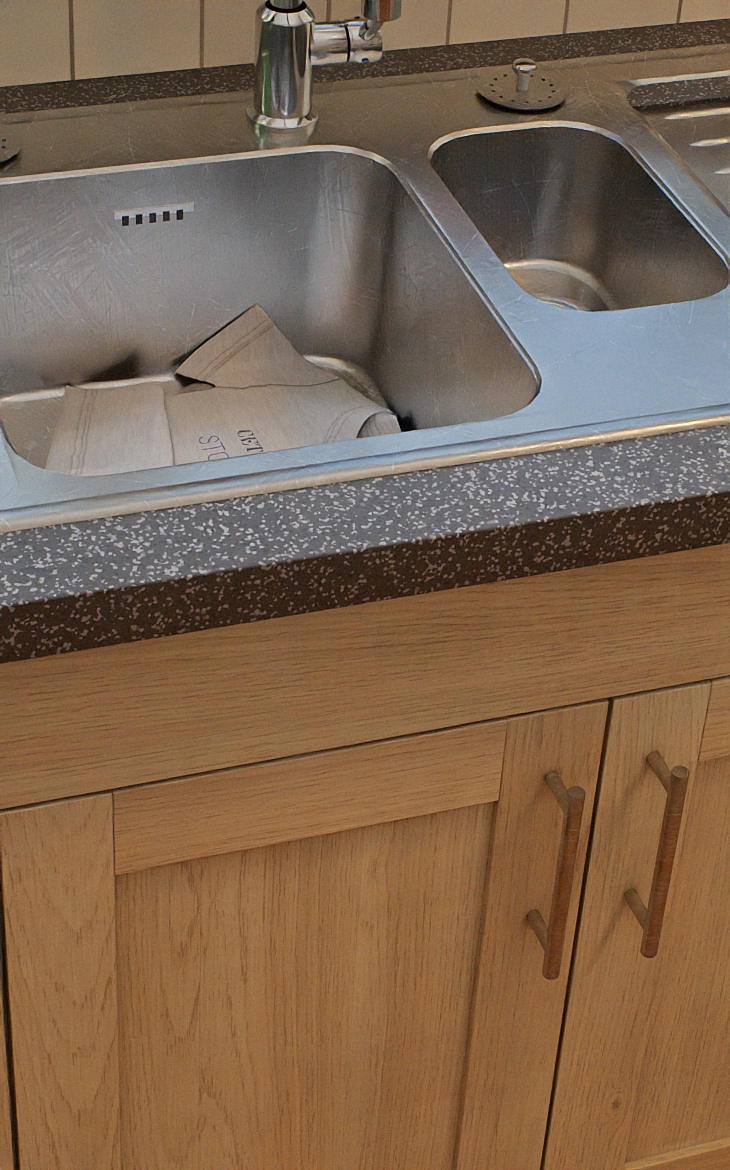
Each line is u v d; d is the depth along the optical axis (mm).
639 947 1656
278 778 1439
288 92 1675
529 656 1447
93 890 1445
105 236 1660
